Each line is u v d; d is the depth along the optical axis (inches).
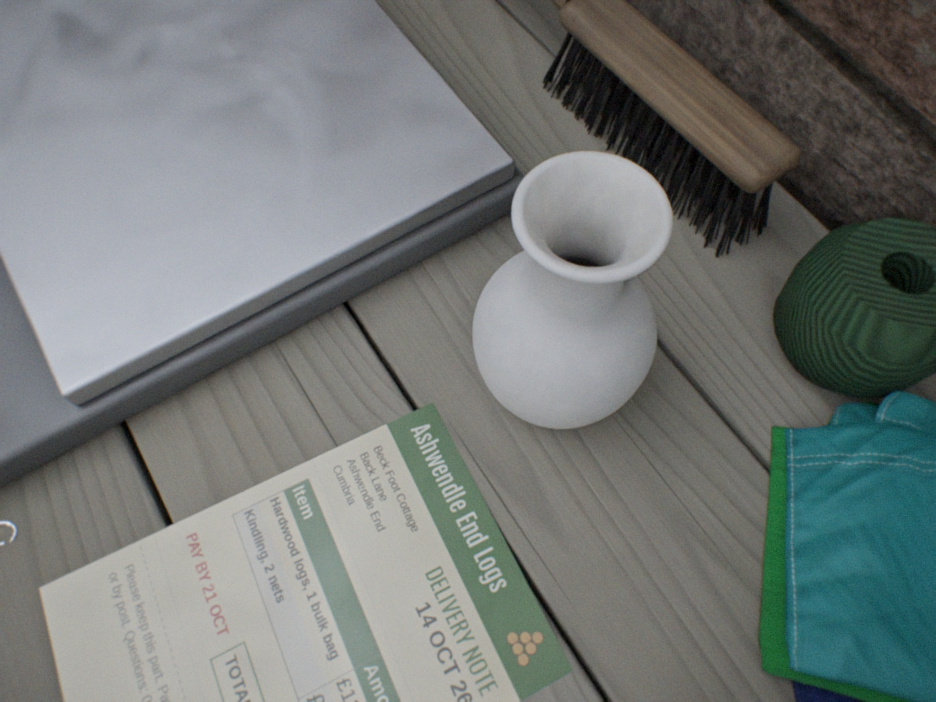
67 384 13.80
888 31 13.92
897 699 12.01
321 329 16.28
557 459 14.86
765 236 17.29
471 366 15.83
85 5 18.54
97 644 13.36
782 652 12.68
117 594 13.75
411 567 13.90
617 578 13.79
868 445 13.85
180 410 15.43
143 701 12.93
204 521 14.34
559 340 12.12
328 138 16.49
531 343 12.31
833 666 12.00
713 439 15.02
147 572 13.92
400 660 13.17
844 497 13.45
